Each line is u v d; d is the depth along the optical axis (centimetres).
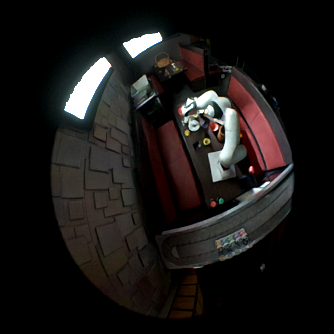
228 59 121.6
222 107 36.8
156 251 73.3
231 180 81.2
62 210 15.8
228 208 66.8
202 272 52.1
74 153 27.6
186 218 98.7
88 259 18.5
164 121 186.2
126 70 124.4
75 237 18.1
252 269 49.7
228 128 40.5
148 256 58.8
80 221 24.5
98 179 44.0
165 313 26.8
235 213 51.8
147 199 76.7
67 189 21.3
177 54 140.5
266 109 44.6
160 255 73.5
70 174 24.5
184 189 126.8
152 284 44.2
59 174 17.1
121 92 92.1
